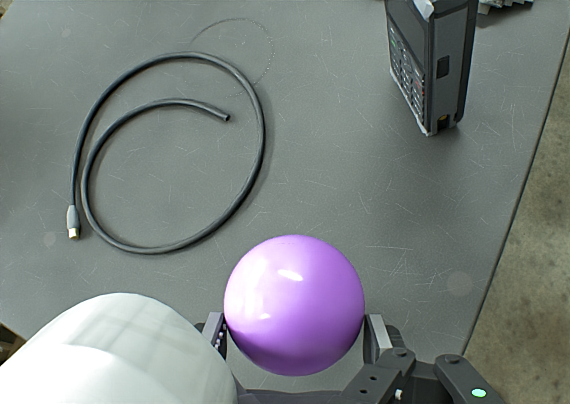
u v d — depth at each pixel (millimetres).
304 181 345
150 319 57
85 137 398
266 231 339
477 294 297
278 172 352
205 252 343
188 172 367
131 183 374
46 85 428
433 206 321
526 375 926
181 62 403
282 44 388
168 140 380
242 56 392
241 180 356
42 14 462
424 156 334
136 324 54
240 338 217
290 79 375
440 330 295
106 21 438
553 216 1017
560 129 1075
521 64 341
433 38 244
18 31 462
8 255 377
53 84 426
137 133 388
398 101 351
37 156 403
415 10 244
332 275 214
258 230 340
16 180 399
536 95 331
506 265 1005
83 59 428
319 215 335
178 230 353
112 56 421
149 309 59
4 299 364
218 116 373
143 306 59
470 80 345
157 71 405
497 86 339
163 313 60
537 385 915
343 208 333
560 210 1017
